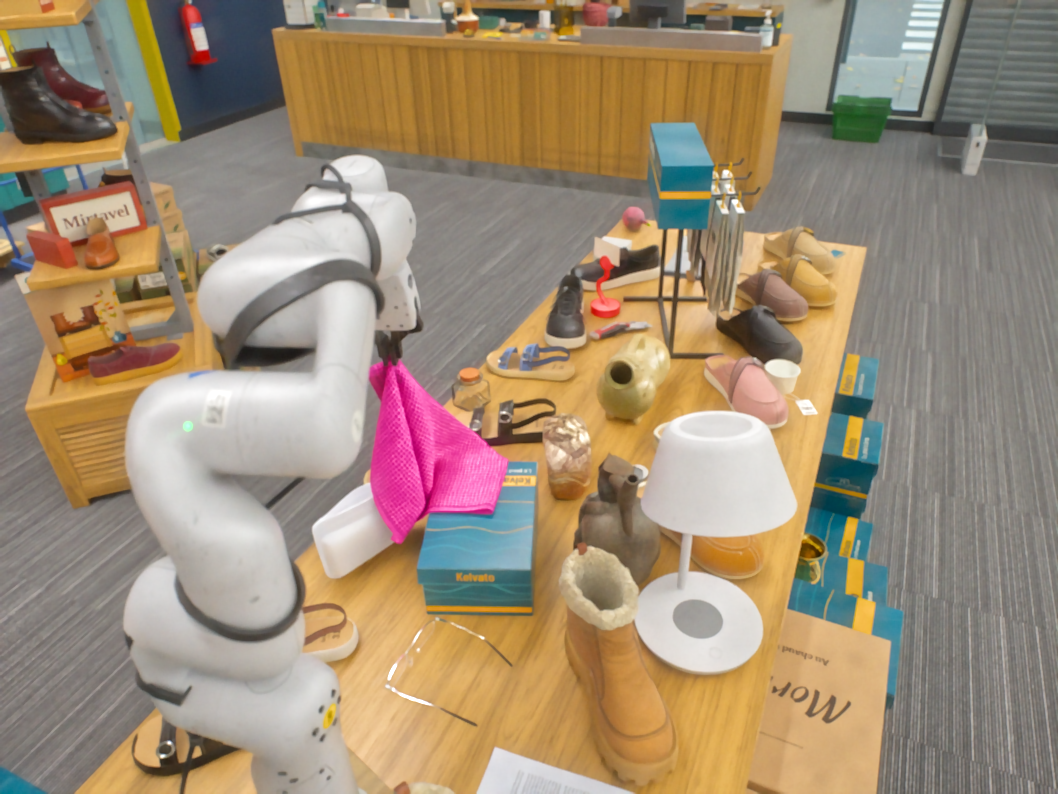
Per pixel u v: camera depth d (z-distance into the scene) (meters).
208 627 0.618
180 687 0.712
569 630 1.090
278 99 7.439
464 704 1.045
